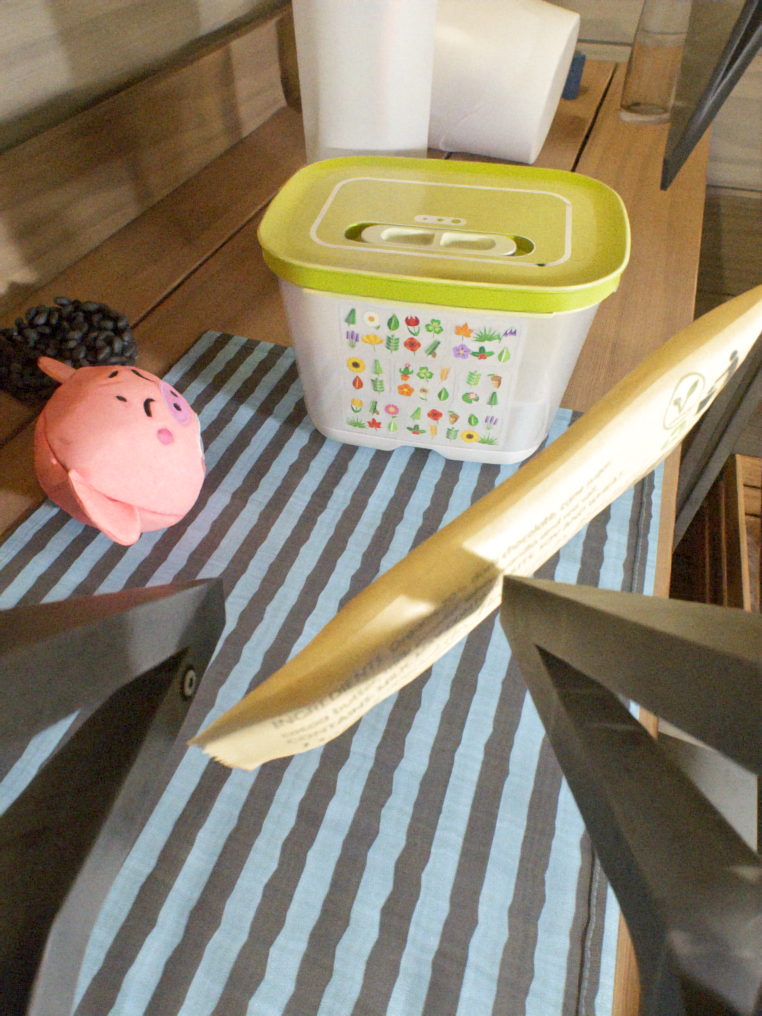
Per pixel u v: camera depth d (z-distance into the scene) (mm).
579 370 455
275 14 747
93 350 425
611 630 78
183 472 322
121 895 242
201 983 225
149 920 237
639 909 75
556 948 231
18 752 277
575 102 818
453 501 372
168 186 636
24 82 523
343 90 853
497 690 295
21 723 62
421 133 670
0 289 488
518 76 602
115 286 531
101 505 290
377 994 222
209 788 267
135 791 87
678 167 154
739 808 843
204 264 557
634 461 137
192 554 347
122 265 554
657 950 72
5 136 518
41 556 347
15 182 478
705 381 137
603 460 124
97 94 593
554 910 238
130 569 341
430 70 616
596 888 243
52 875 74
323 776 270
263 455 398
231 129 711
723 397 650
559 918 237
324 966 228
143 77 641
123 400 306
